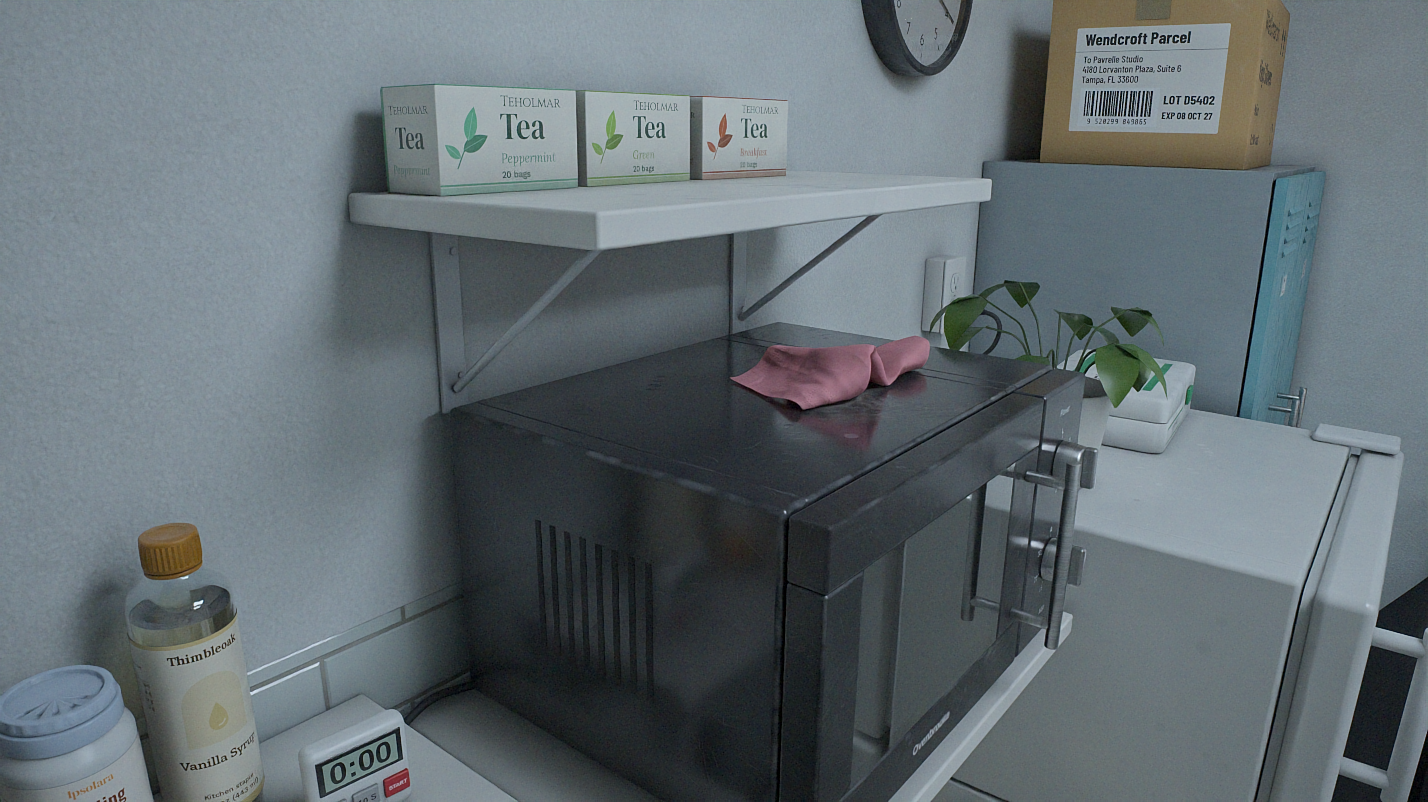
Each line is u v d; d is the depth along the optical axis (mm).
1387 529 955
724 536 570
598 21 822
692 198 609
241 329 622
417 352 736
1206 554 887
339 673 729
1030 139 1667
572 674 701
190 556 545
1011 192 1498
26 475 534
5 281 509
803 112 1094
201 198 586
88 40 520
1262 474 1099
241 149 600
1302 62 1613
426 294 733
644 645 640
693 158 839
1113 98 1395
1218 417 1323
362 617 738
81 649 574
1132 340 1424
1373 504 1017
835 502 555
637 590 633
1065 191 1443
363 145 668
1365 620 801
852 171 1203
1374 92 1554
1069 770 1016
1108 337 1111
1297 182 1323
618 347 917
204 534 626
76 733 475
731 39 968
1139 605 929
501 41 745
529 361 830
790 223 653
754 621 569
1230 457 1158
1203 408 1378
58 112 515
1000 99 1533
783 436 669
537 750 741
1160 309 1389
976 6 1405
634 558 628
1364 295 1627
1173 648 916
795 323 1160
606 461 626
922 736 692
